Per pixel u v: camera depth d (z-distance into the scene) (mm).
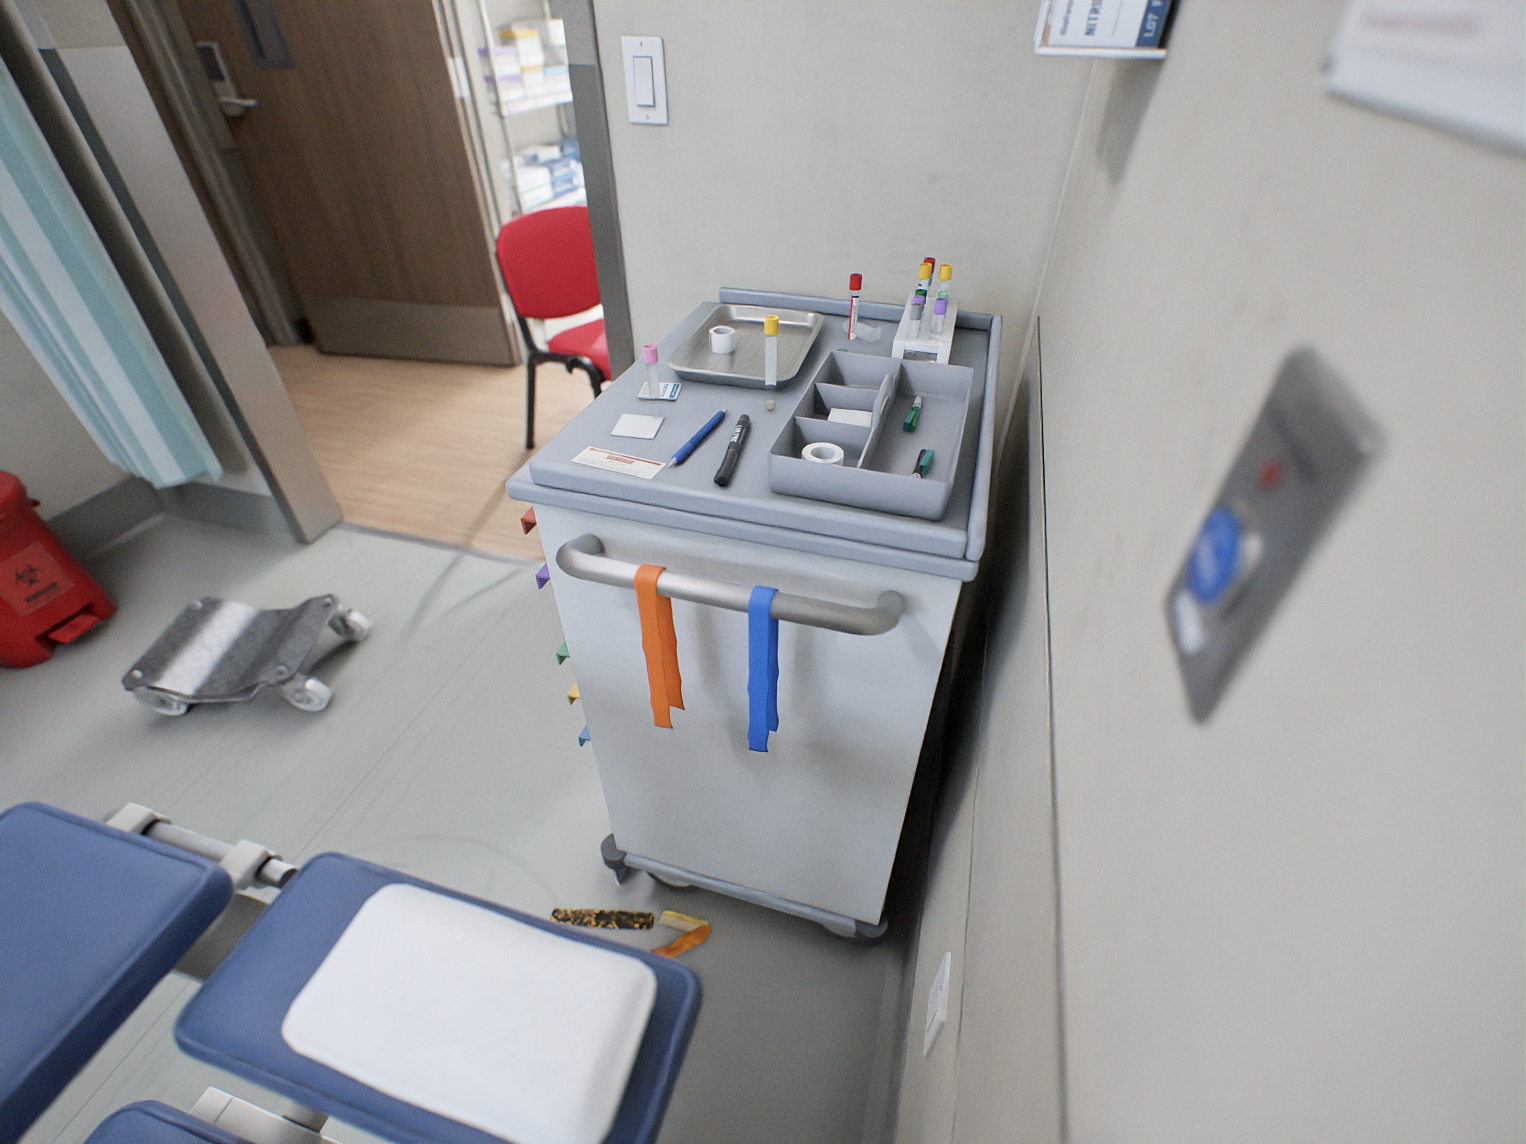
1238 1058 189
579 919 1273
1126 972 274
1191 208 384
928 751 1565
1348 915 157
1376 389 184
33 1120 396
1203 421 305
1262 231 280
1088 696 403
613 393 863
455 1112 390
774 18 1028
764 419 812
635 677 864
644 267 1317
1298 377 216
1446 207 170
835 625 608
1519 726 123
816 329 975
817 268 1229
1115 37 523
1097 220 703
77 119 1454
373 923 453
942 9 968
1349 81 225
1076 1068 308
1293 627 202
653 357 756
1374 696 162
